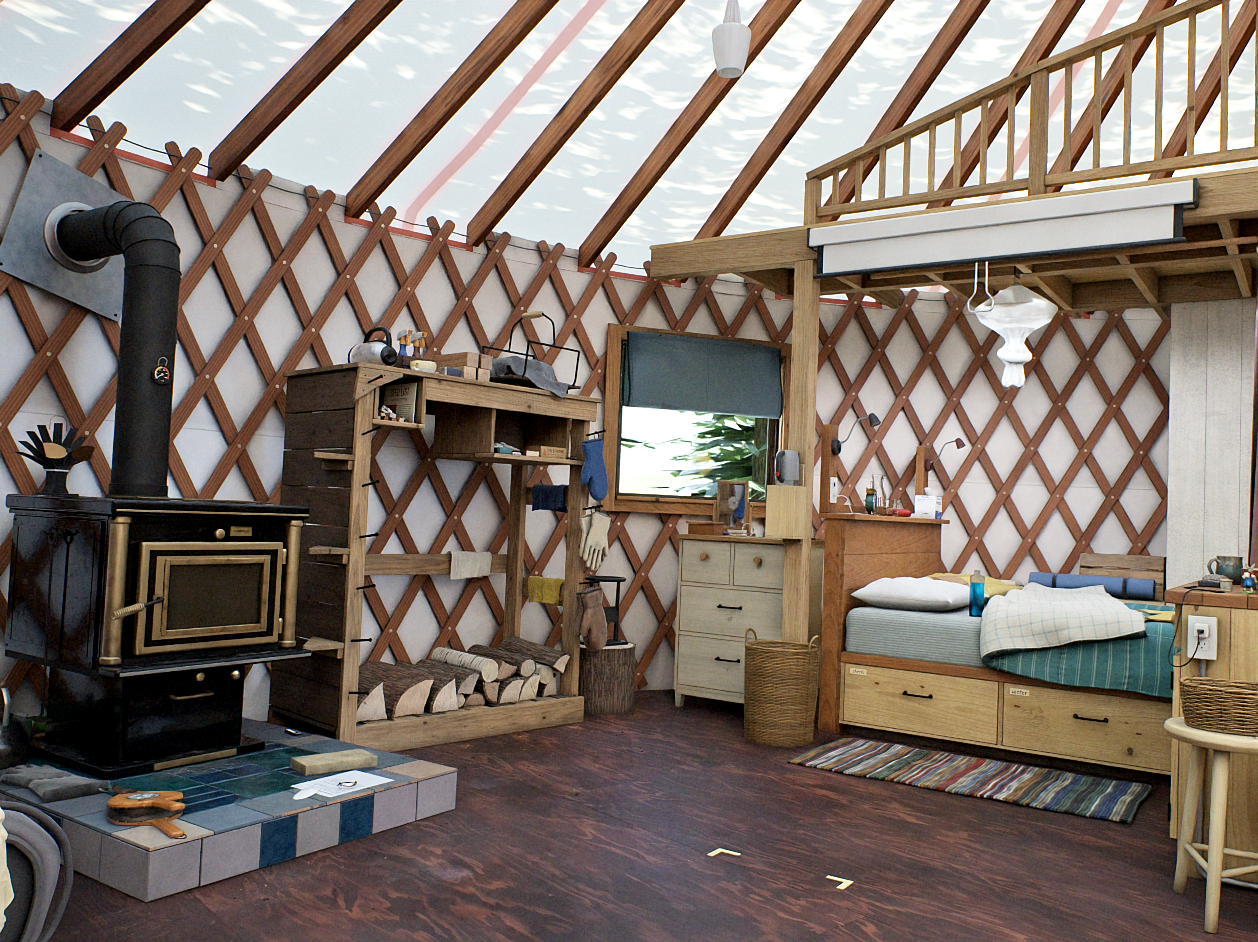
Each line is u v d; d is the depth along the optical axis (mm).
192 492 4009
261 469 4264
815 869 2740
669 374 5414
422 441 4770
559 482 5220
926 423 5892
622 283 5422
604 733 4314
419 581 4743
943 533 5868
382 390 4122
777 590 4721
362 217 4633
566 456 4614
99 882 2429
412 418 3931
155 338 3259
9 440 3449
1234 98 4464
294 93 3734
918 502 5537
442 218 4864
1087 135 4594
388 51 3759
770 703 4214
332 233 4472
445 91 4026
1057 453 5888
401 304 4693
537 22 3678
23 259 3457
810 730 4282
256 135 3875
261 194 4260
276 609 3219
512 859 2718
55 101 3570
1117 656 3877
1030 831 3166
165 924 2209
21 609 3054
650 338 5380
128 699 2926
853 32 4063
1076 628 3932
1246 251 4185
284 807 2673
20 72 3415
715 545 4918
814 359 4599
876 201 4505
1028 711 4072
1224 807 2441
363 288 4609
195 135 3955
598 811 3187
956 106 4312
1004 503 5857
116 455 3237
